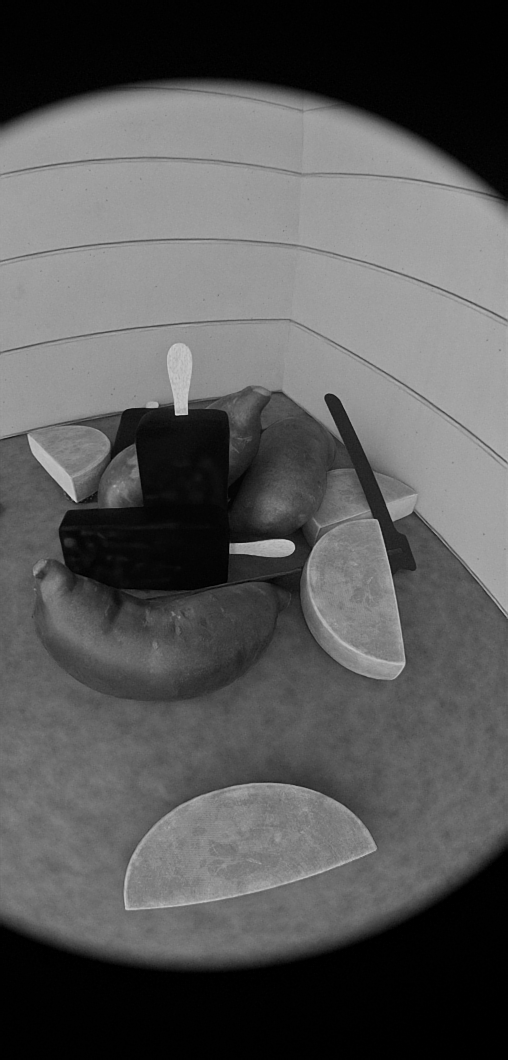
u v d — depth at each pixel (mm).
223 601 243
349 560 306
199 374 544
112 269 408
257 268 463
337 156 307
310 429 347
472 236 220
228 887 145
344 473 406
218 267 448
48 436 440
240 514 337
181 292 457
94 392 506
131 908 133
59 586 215
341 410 404
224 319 501
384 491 385
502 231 187
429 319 311
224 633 229
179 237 406
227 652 227
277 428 349
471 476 321
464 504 336
